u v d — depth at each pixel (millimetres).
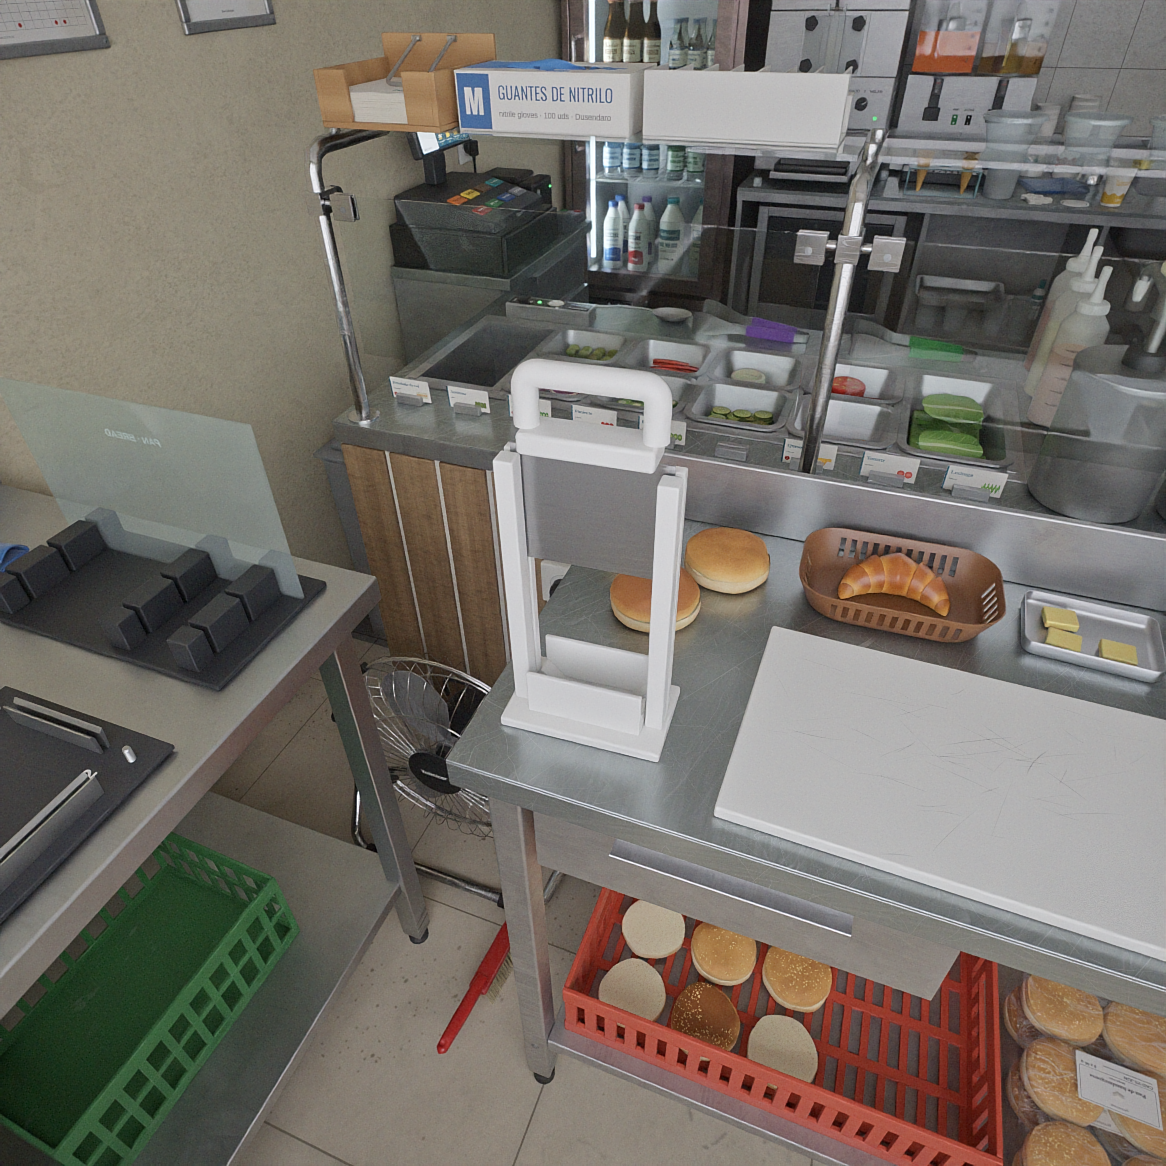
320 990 1259
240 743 835
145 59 1324
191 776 776
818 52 2489
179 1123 1118
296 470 1912
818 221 2725
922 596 935
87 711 841
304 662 911
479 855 1699
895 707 807
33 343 1251
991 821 699
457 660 1645
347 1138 1294
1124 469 1025
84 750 788
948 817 703
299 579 1003
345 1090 1349
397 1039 1412
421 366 1537
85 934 1281
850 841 686
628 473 642
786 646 880
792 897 757
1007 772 740
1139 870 660
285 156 1663
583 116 1011
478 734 807
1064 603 935
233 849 1463
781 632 899
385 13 1860
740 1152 1270
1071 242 2803
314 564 1041
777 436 1289
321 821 1773
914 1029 1220
